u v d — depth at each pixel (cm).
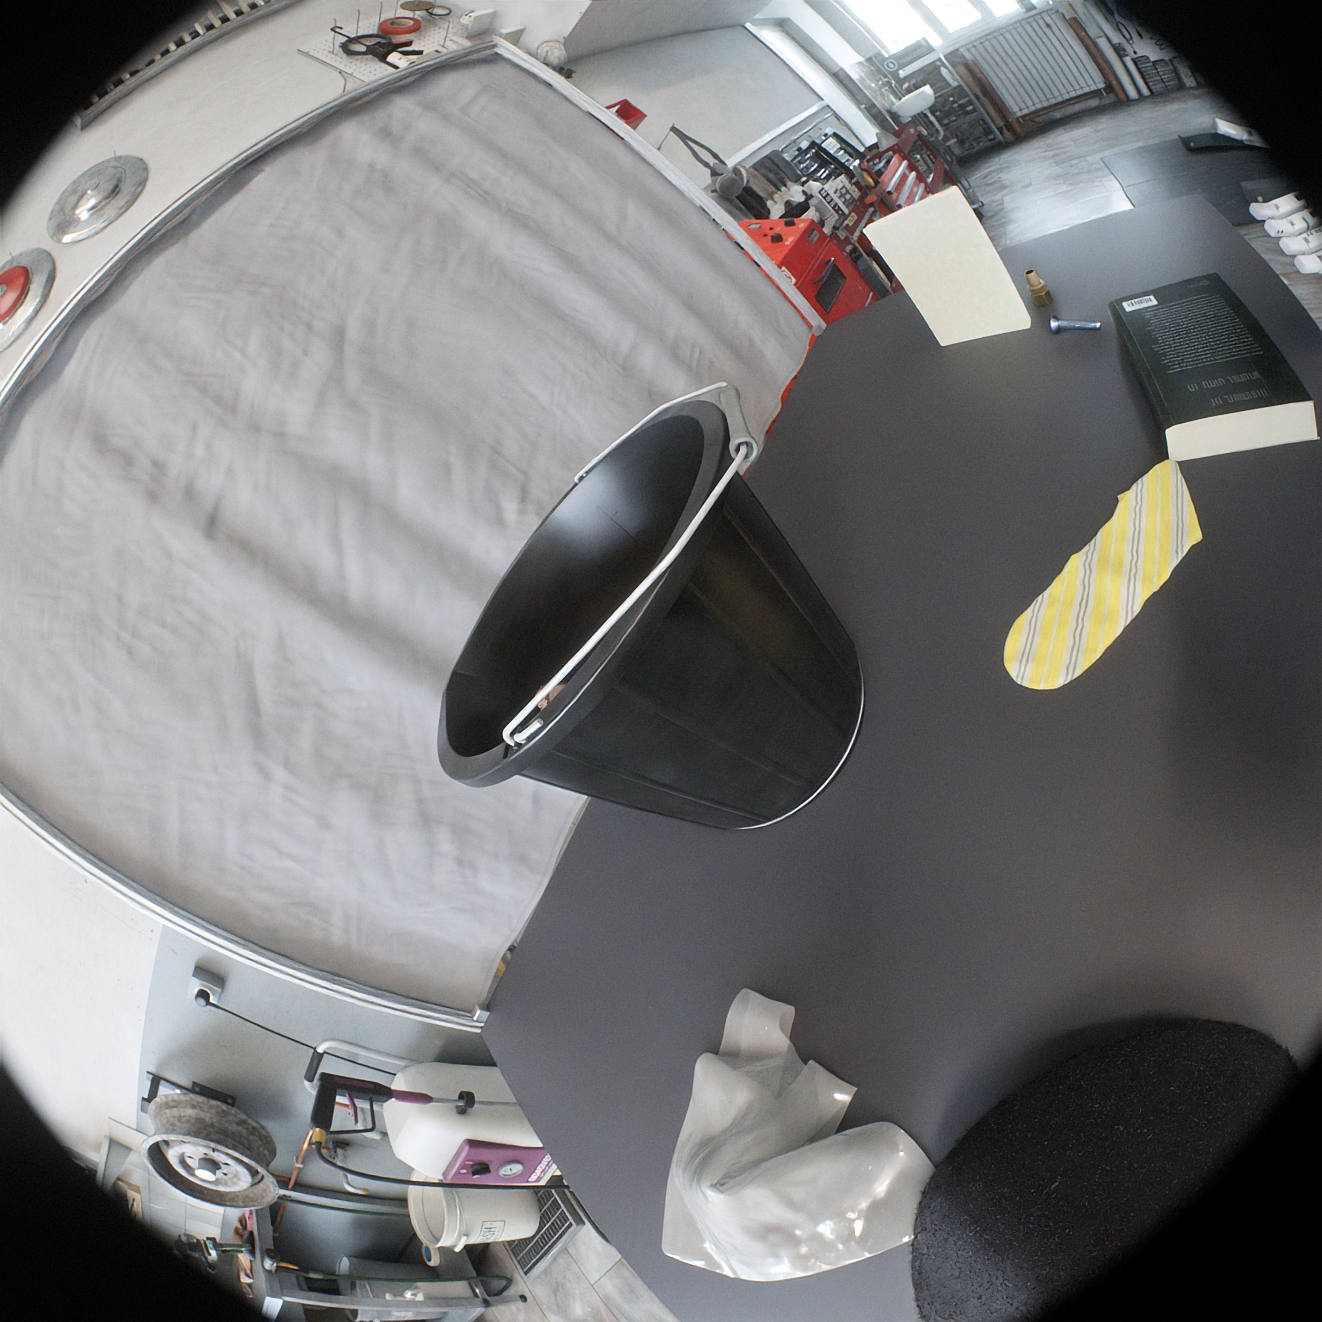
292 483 45.7
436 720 55.7
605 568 52.7
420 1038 103.2
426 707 54.9
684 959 40.3
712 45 147.2
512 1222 80.1
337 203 43.1
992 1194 9.5
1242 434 19.7
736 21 148.7
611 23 95.6
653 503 48.0
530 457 63.0
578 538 51.1
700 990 37.1
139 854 33.9
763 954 35.3
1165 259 30.2
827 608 38.4
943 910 27.3
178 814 37.6
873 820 35.4
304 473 46.4
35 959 41.2
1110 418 33.1
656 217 72.1
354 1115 57.3
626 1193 26.6
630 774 30.3
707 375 79.1
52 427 26.0
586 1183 29.3
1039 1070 16.2
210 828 39.8
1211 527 22.2
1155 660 23.4
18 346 38.3
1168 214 30.0
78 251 42.1
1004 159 237.3
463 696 44.0
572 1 75.3
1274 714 14.7
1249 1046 6.0
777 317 89.3
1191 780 18.3
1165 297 26.4
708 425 29.6
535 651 50.3
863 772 38.5
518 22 85.0
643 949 44.3
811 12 211.0
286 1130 75.1
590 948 49.4
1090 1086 11.0
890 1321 8.2
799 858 38.4
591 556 52.0
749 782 34.3
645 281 71.4
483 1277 65.7
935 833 31.0
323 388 46.5
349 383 48.3
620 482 47.3
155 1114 43.0
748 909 39.0
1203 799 17.1
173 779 37.4
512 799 61.4
